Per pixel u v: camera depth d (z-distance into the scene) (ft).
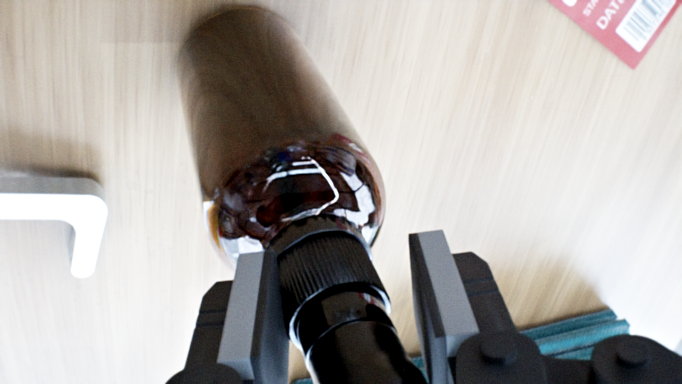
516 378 0.279
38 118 0.709
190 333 0.969
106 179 0.781
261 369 0.326
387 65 0.799
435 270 0.377
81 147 0.747
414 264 0.404
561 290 1.167
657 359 0.272
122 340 0.941
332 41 0.761
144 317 0.926
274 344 0.379
